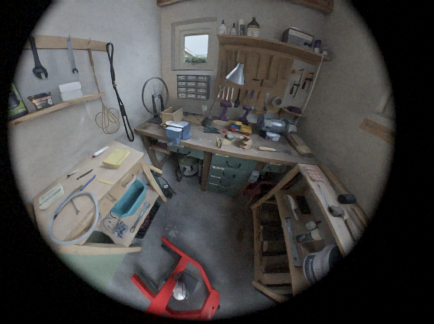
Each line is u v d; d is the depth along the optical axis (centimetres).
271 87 77.8
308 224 32.4
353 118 27.6
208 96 101.9
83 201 22.1
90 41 28.1
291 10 42.0
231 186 87.7
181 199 101.1
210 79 96.3
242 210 89.3
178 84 99.3
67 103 23.1
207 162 80.5
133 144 86.9
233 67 84.6
